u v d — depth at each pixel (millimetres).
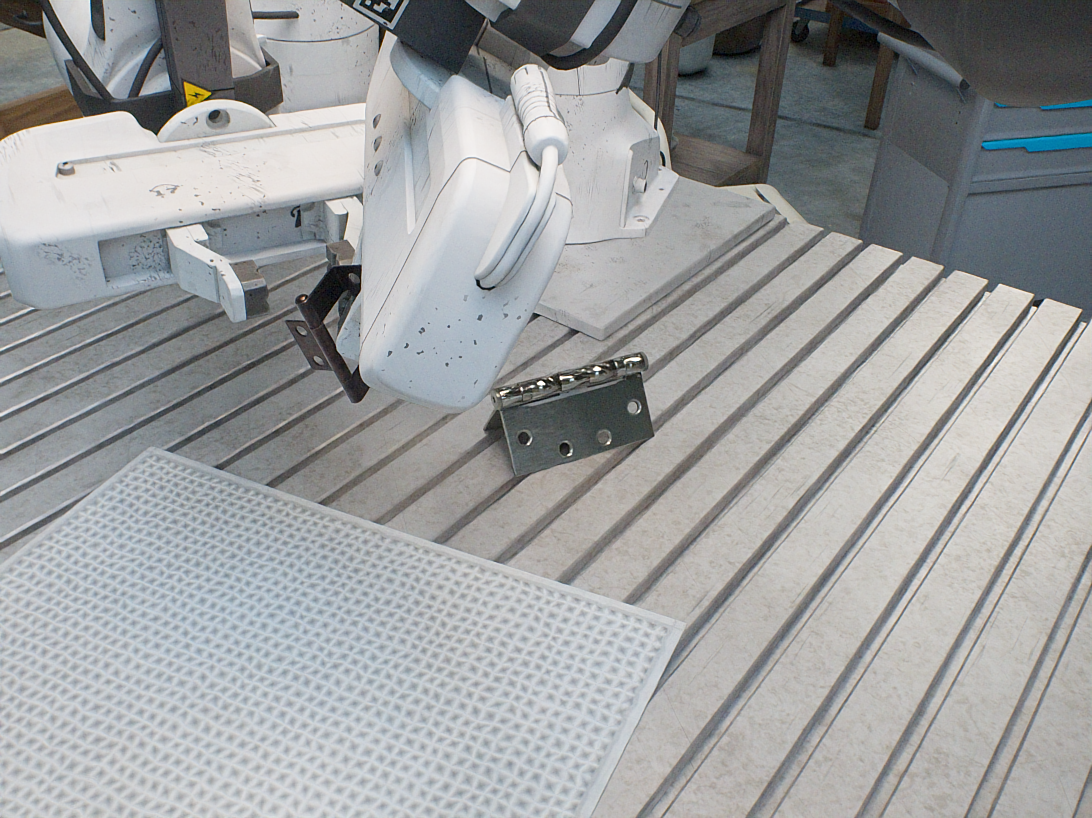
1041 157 2124
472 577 612
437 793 493
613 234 964
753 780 505
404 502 678
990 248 2236
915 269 959
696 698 546
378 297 288
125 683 542
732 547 643
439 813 484
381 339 271
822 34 4840
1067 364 828
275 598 595
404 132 331
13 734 515
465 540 642
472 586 606
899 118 2287
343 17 540
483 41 350
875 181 2413
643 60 298
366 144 385
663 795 511
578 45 293
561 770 505
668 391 784
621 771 508
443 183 261
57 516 661
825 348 840
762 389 795
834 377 805
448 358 273
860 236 2511
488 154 260
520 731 523
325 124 465
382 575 612
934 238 2215
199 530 641
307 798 489
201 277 391
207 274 389
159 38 441
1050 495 710
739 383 795
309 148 445
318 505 663
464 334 270
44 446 711
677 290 916
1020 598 612
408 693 541
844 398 781
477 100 285
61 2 511
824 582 635
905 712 541
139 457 699
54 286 385
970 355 836
